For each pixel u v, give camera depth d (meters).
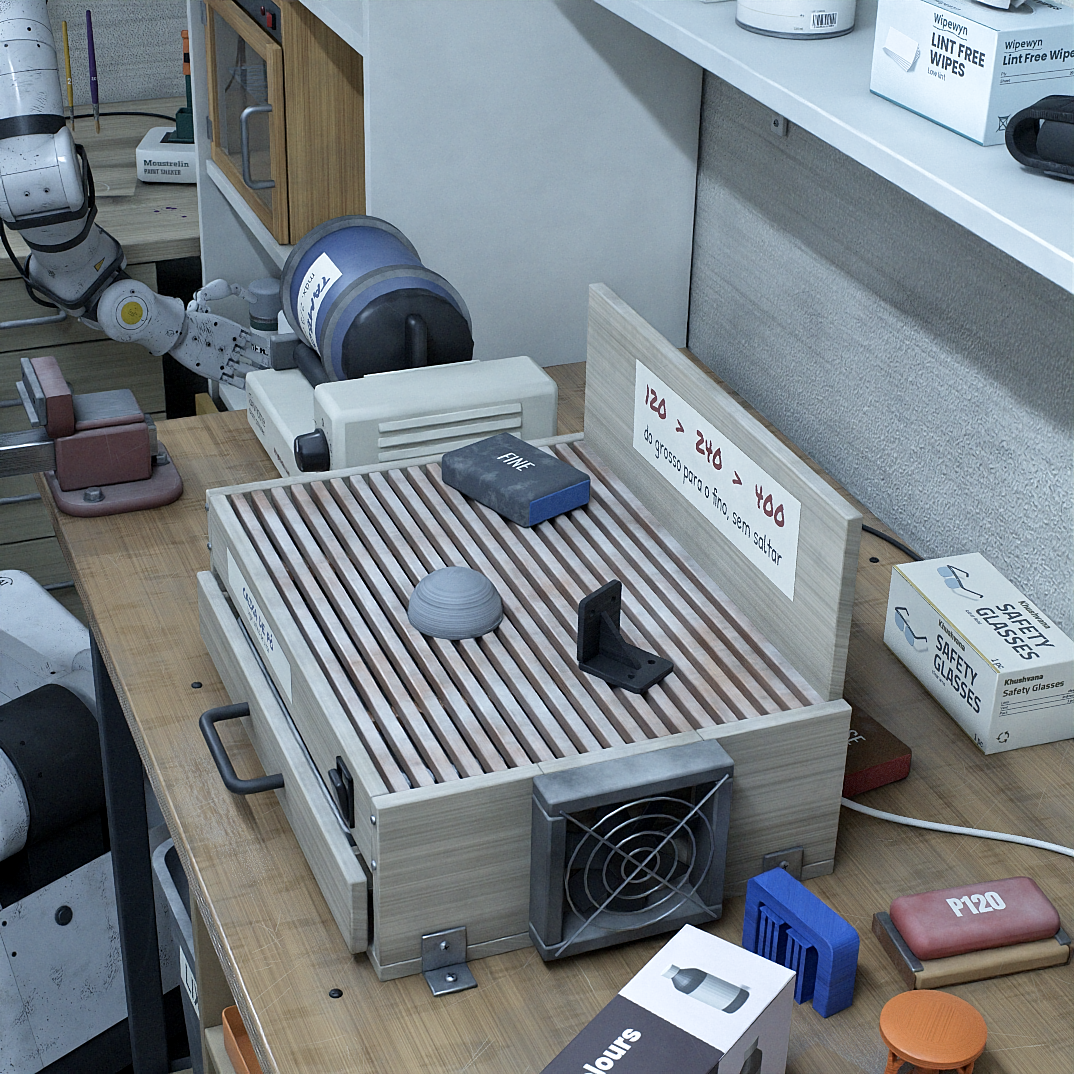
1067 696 1.445
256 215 2.453
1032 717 1.443
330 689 1.265
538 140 1.957
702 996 1.075
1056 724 1.455
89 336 2.752
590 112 1.964
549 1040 1.180
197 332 2.562
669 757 1.209
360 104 2.316
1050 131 1.216
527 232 1.998
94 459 1.735
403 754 1.207
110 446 1.735
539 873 1.204
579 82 1.945
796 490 1.259
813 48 1.487
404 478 1.523
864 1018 1.202
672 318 2.108
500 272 2.008
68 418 1.700
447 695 1.264
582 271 2.042
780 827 1.285
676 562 1.432
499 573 1.419
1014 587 1.518
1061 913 1.292
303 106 2.292
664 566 1.415
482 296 2.013
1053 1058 1.175
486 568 1.406
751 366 2.005
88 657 2.339
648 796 1.318
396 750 1.219
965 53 1.286
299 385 1.826
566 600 1.389
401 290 1.664
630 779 1.188
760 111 1.900
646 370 1.448
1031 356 1.550
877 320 1.760
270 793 1.386
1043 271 1.142
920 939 1.219
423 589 1.332
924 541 1.745
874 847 1.349
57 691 2.272
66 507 1.726
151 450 1.772
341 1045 1.172
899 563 1.690
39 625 2.565
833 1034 1.189
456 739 1.222
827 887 1.310
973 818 1.379
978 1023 1.131
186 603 1.606
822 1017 1.202
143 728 1.451
